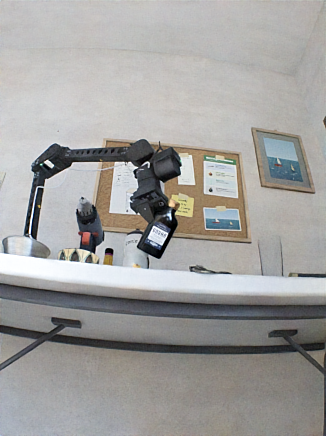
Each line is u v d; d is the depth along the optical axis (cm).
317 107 167.0
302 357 110.6
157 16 170.6
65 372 102.6
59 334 98.5
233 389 104.0
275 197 145.1
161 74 181.0
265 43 179.5
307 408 100.5
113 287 55.2
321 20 151.7
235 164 150.9
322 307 61.3
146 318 71.9
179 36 182.1
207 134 159.9
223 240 131.1
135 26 177.2
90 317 74.6
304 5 150.9
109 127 156.7
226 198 141.3
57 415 94.7
